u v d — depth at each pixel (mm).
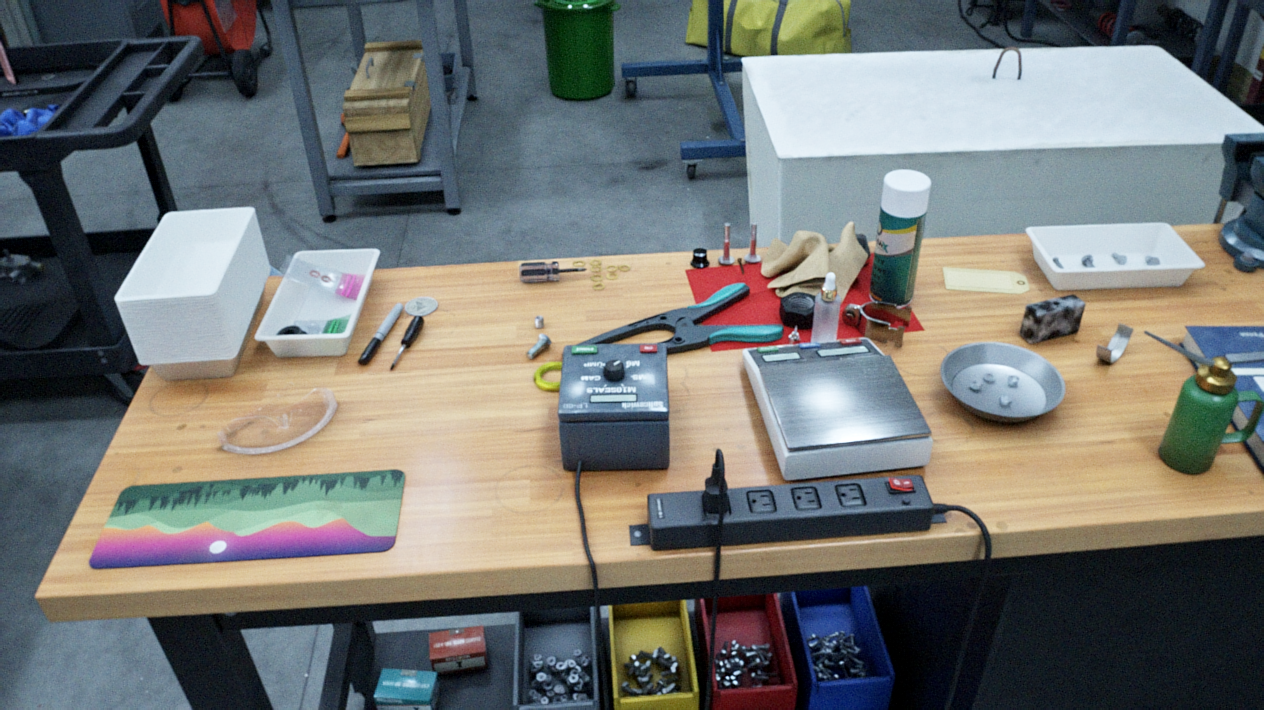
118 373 2704
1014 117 2766
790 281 1437
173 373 1315
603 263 1541
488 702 1801
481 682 1835
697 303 1447
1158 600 1295
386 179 3575
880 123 2748
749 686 1812
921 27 5147
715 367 1327
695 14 4869
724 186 3775
